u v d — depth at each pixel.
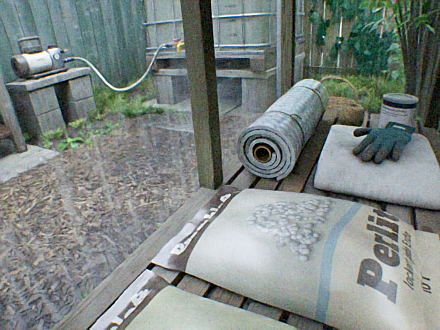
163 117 2.102
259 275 0.388
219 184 0.689
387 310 0.315
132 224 1.032
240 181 0.701
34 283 0.800
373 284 0.335
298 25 2.447
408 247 0.398
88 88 2.165
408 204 0.540
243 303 0.410
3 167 1.562
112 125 2.060
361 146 0.634
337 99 1.705
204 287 0.432
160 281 0.425
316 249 0.387
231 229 0.461
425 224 0.504
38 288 0.784
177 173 1.339
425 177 0.540
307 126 0.741
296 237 0.413
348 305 0.330
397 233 0.414
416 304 0.323
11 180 1.413
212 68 0.567
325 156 0.647
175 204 1.123
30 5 2.030
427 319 0.338
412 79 1.435
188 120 1.999
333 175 0.610
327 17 2.502
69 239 0.973
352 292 0.333
